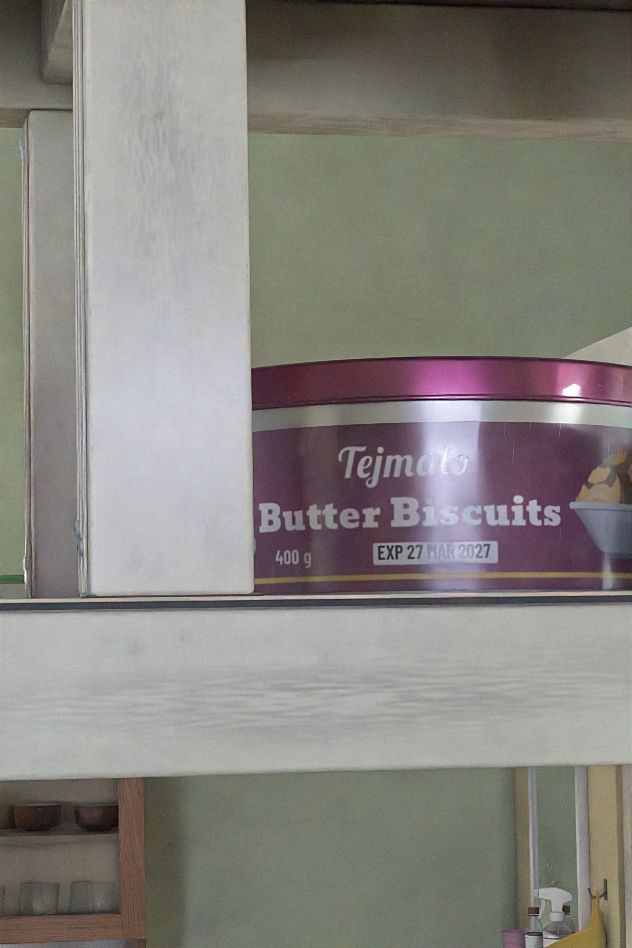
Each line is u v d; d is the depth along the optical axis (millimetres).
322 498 867
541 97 1037
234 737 729
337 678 737
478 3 1034
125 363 732
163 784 5913
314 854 5967
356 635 739
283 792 5966
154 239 737
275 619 735
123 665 725
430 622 743
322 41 1021
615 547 886
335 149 6120
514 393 864
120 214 736
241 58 747
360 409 864
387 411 862
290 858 5956
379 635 740
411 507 858
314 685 735
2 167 5962
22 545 5897
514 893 6051
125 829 5570
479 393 861
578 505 874
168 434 733
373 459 861
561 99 1038
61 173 996
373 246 6118
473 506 859
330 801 5985
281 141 6097
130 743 724
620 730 752
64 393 989
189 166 741
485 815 6054
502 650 747
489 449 862
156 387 734
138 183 738
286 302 6066
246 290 741
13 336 5934
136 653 726
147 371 733
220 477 735
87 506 736
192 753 727
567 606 753
